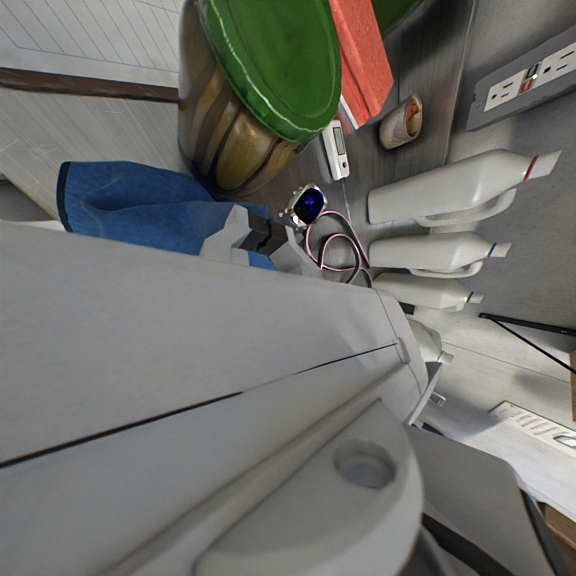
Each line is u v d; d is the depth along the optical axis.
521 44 0.236
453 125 0.309
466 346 0.596
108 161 0.137
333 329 0.051
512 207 0.331
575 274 0.328
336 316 0.055
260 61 0.073
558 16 0.212
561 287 0.351
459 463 0.060
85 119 0.128
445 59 0.268
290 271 0.074
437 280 0.524
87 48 0.118
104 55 0.123
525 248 0.353
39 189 0.126
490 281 0.430
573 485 0.643
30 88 0.112
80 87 0.121
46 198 0.129
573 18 0.207
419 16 0.261
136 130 0.145
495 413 0.688
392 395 0.054
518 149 0.288
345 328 0.056
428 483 0.055
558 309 0.375
